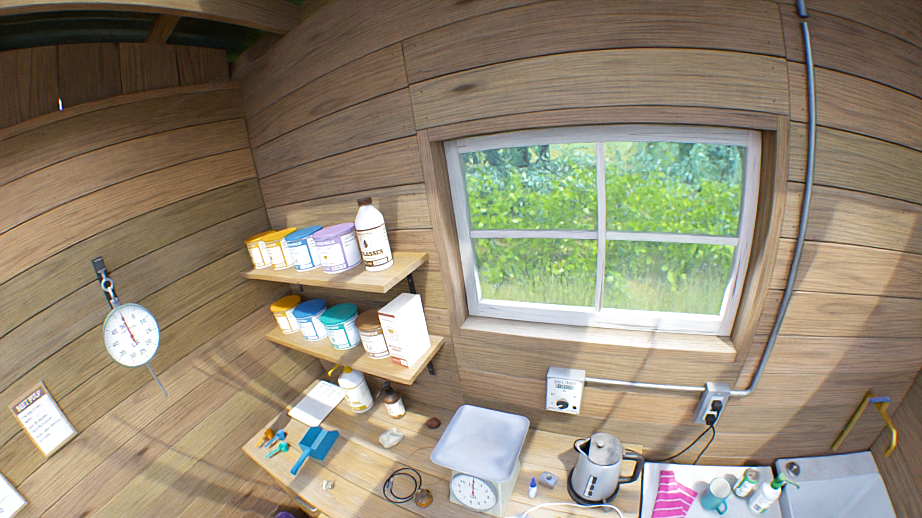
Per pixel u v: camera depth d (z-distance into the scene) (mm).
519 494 877
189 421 939
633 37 496
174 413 883
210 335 1062
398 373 957
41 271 442
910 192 219
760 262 559
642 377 832
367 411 1338
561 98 633
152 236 824
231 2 625
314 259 1016
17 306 358
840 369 477
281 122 1029
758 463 724
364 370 1012
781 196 468
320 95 904
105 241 657
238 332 1186
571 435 1058
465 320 1097
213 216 1054
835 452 526
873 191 304
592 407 961
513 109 692
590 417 983
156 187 815
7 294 324
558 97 635
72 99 461
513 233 922
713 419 694
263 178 1213
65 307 525
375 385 1471
